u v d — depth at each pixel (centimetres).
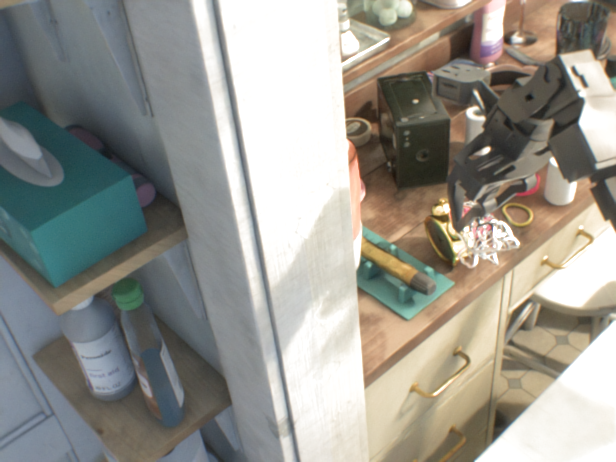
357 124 142.9
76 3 76.5
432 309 110.5
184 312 102.4
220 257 76.7
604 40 156.8
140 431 98.6
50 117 102.9
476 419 144.5
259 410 92.9
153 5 60.1
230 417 111.1
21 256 79.8
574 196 125.4
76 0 76.2
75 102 92.1
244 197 68.9
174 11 58.0
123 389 101.9
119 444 97.5
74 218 73.9
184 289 92.3
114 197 76.1
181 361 106.6
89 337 94.0
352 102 145.3
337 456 104.0
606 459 109.7
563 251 134.3
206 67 59.3
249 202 69.7
